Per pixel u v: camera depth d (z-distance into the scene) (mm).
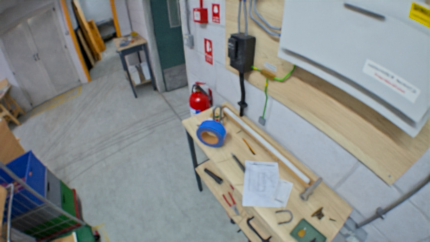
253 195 626
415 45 160
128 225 1259
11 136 1005
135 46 2259
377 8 207
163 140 2036
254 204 598
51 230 922
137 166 1750
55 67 2709
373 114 371
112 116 2399
